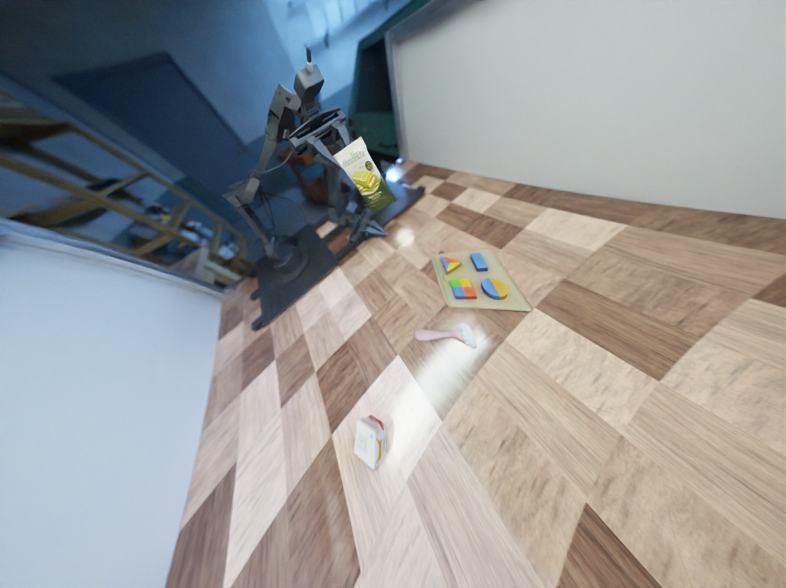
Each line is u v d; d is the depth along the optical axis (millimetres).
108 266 598
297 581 364
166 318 631
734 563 296
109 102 2144
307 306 669
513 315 450
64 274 533
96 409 444
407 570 332
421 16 615
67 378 442
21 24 1866
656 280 436
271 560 385
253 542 403
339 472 400
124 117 2221
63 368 445
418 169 1006
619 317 412
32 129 1423
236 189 519
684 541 303
